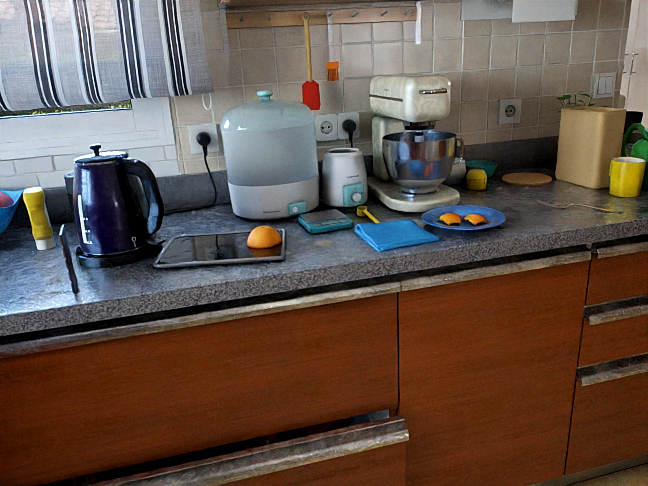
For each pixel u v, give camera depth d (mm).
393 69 1605
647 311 1328
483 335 1242
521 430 1374
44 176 1450
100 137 1451
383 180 1576
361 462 1210
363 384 1198
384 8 1526
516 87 1729
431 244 1146
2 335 937
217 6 1419
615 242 1254
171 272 1075
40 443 1041
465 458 1354
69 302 962
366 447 1174
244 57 1485
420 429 1284
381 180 1602
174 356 1056
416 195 1399
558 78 1758
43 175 1448
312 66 1541
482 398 1304
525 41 1687
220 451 1466
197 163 1544
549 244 1183
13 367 980
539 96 1763
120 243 1123
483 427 1336
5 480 1047
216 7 1427
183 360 1064
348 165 1419
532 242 1169
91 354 1011
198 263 1088
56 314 950
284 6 1470
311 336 1123
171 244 1216
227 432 1145
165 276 1056
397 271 1104
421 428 1284
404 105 1312
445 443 1320
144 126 1482
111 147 1467
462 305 1199
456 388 1272
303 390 1161
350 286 1102
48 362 994
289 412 1170
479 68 1675
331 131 1606
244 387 1120
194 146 1516
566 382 1361
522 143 1778
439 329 1204
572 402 1397
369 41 1561
